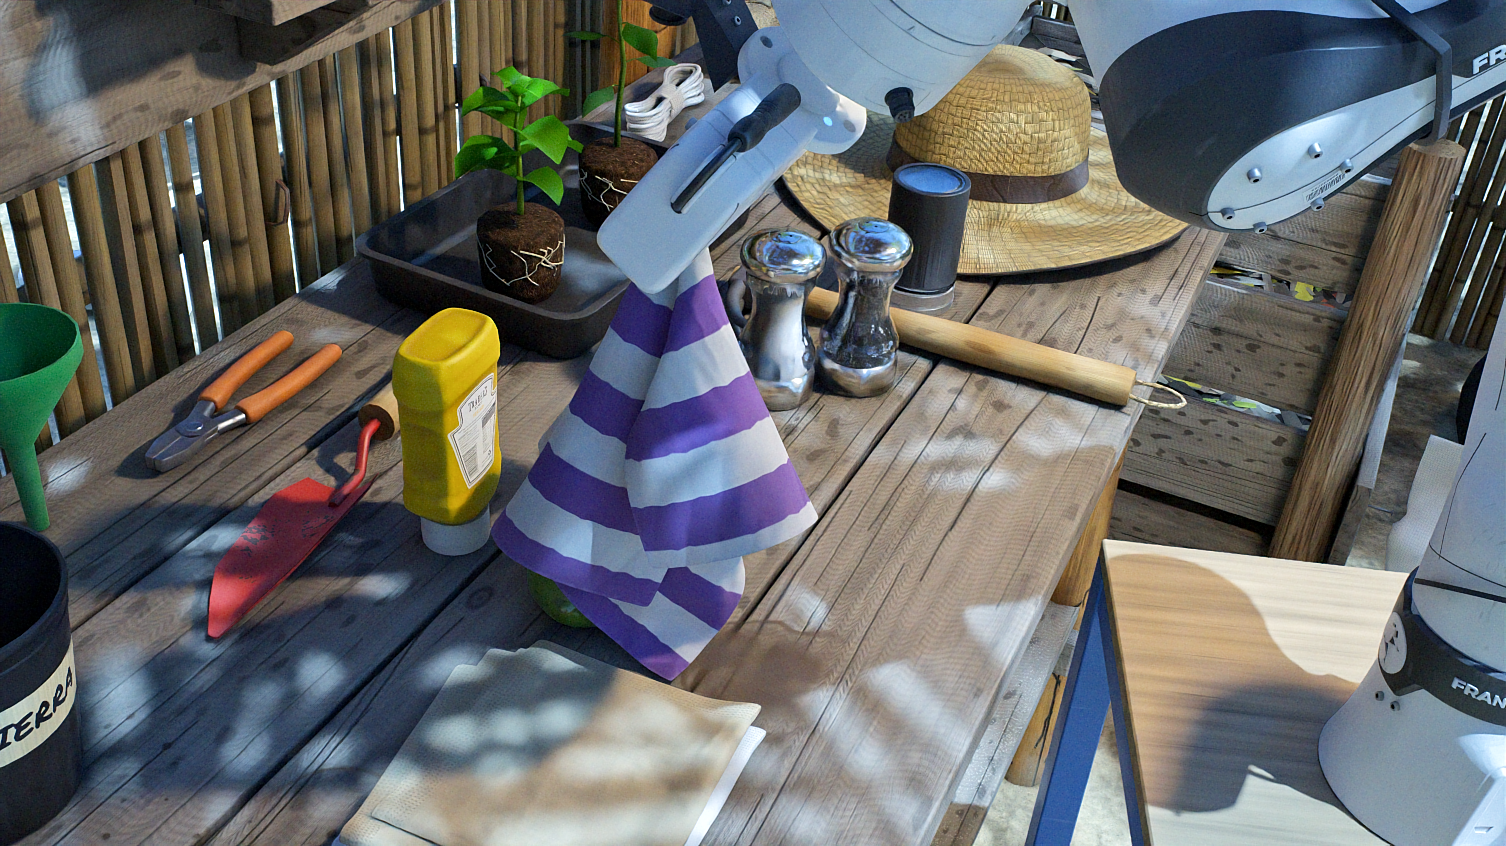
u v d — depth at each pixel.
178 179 1.207
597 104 1.187
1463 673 0.852
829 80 0.580
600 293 1.186
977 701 0.838
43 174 0.885
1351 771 0.936
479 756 0.767
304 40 0.972
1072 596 1.707
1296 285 2.412
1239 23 0.511
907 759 0.798
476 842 0.718
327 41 1.081
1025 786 1.883
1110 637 1.090
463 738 0.777
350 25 1.098
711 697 0.826
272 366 1.074
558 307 1.164
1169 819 0.920
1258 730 0.989
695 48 1.661
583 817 0.740
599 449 0.760
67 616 0.697
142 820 0.731
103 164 1.124
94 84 0.899
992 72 1.358
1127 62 0.540
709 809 0.749
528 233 1.123
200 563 0.891
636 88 1.553
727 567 0.822
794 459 1.021
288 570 0.872
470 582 0.904
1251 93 0.507
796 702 0.827
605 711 0.801
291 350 1.093
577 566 0.792
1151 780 0.946
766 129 0.568
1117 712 1.040
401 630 0.855
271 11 0.832
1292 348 1.899
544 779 0.758
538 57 1.634
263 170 1.299
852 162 1.427
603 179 1.238
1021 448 1.050
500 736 0.781
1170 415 2.021
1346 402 1.831
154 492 0.945
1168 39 0.525
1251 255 1.864
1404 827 0.908
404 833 0.722
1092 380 1.094
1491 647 0.839
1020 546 0.957
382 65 1.396
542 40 1.631
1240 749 0.974
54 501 0.931
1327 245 1.816
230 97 1.008
